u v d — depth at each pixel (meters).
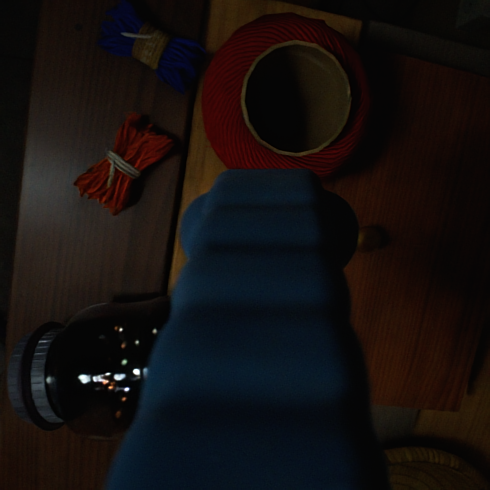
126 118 0.423
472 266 0.393
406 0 1.128
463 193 0.381
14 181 1.161
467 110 0.369
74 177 0.428
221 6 0.415
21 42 1.104
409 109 0.364
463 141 0.373
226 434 0.053
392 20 1.191
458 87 0.365
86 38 0.407
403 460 0.465
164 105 0.425
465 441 0.525
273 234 0.095
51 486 0.480
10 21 1.092
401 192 0.375
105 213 0.436
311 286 0.078
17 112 1.133
